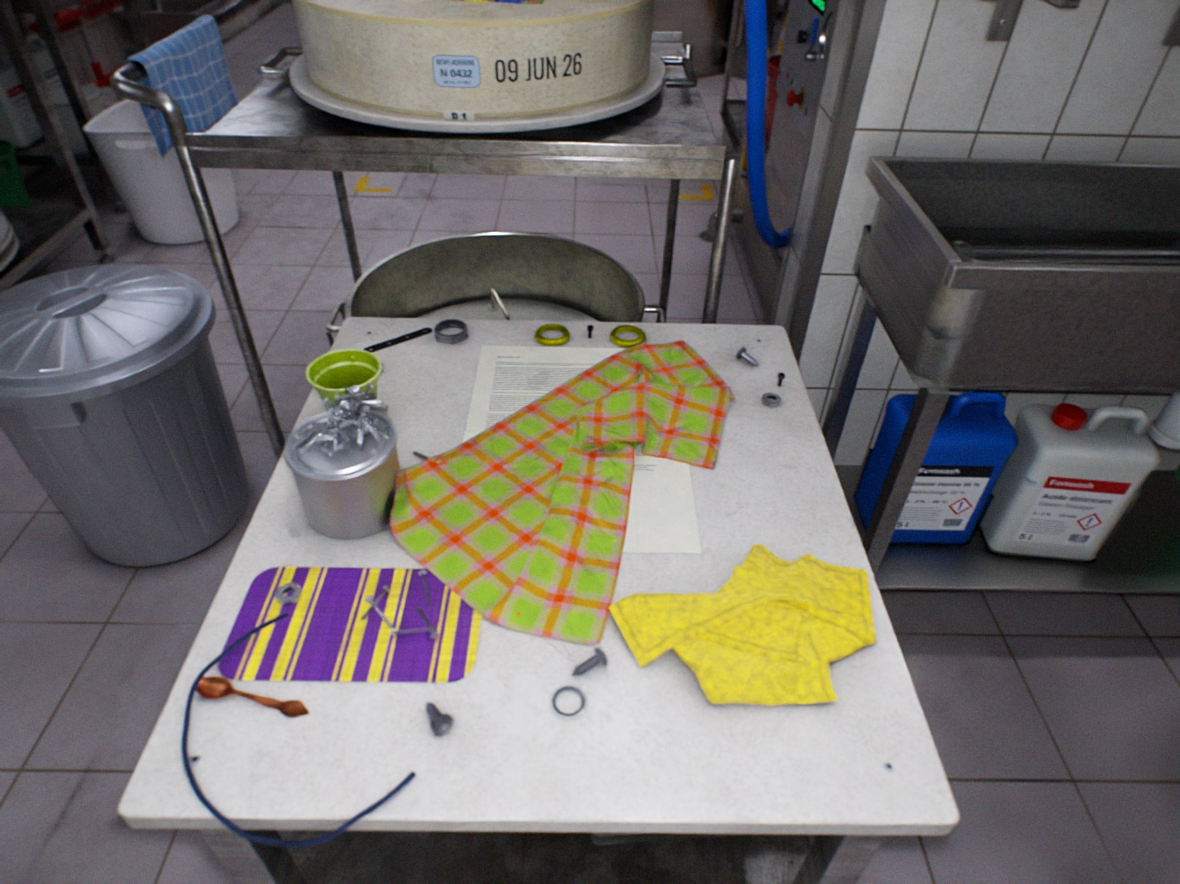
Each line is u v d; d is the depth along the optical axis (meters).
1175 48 1.116
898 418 1.295
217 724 0.703
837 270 1.348
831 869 0.789
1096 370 1.026
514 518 0.906
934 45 1.113
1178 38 1.102
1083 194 1.215
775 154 2.451
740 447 1.019
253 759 0.678
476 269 1.960
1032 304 0.960
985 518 1.425
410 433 1.024
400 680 0.740
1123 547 1.423
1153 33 1.103
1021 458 1.310
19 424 1.339
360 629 0.783
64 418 1.298
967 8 1.082
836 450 1.623
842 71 1.171
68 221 2.427
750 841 0.971
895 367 1.484
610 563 0.858
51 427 1.302
